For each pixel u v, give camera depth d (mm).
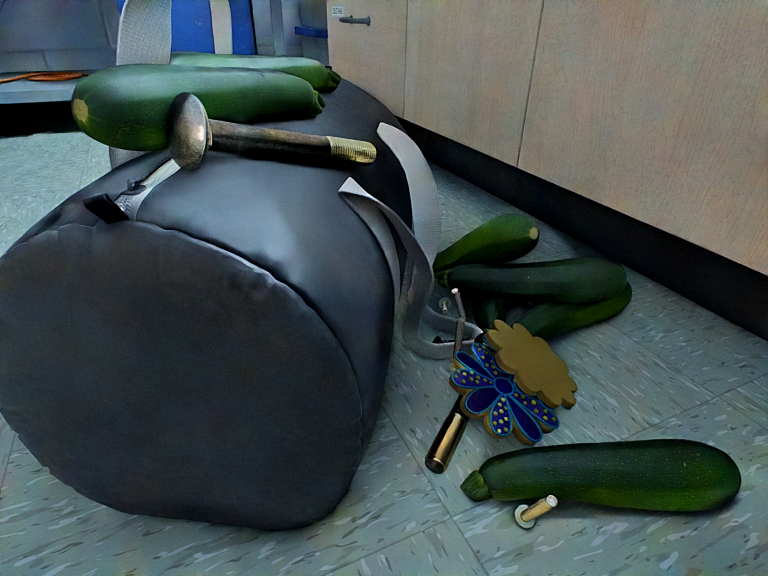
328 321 249
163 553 323
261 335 239
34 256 235
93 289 236
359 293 278
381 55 1098
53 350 258
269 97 353
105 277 232
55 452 306
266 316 235
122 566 315
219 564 317
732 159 467
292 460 281
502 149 778
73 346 254
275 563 318
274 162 306
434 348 491
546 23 641
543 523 345
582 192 645
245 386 255
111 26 1591
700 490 327
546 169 698
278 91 359
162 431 278
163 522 342
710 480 329
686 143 504
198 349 246
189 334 241
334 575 312
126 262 228
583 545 332
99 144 1230
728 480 331
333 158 344
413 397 454
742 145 456
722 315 577
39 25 1513
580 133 628
